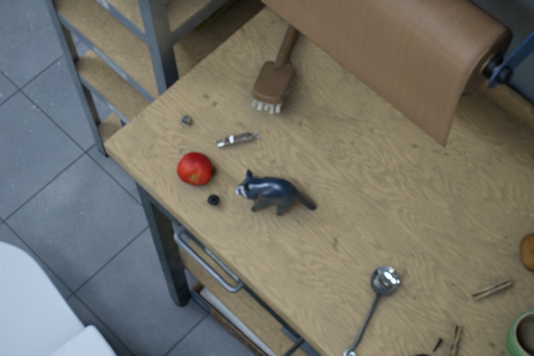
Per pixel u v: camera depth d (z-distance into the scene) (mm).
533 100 1888
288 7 1623
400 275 1779
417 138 1901
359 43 1528
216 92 1957
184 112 1939
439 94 1452
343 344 1725
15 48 3075
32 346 2195
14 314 2229
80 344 1789
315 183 1864
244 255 1803
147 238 2781
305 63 1982
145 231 2791
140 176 1880
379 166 1876
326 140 1904
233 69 1980
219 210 1844
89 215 2817
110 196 2842
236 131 1918
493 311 1745
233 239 1818
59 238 2788
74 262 2755
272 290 1772
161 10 1841
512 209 1830
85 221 2809
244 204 1849
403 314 1747
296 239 1815
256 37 2013
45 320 2221
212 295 2650
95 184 2860
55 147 2917
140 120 1934
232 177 1874
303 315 1750
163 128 1925
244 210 1843
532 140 1893
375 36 1477
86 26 2254
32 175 2878
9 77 3028
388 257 1795
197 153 1838
